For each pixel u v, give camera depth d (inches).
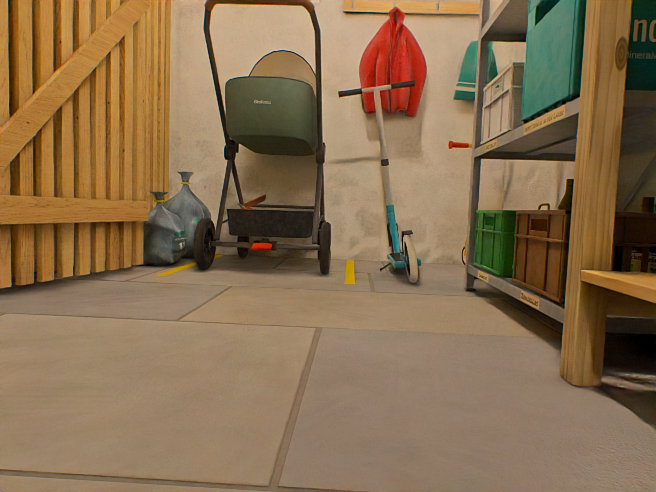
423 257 108.73
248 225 84.92
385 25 100.95
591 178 31.08
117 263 72.06
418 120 106.68
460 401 28.76
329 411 26.67
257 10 106.60
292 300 58.34
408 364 35.39
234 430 23.98
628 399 30.05
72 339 38.63
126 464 20.52
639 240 39.15
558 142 58.02
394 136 107.13
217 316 48.45
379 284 73.71
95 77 65.69
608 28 30.38
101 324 43.66
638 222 39.05
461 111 106.33
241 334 41.97
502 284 53.83
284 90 75.52
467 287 70.68
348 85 106.92
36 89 56.93
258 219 84.66
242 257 102.85
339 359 35.99
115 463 20.57
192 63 107.89
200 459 21.14
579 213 31.95
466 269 70.35
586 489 19.90
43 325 42.59
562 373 33.52
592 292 31.60
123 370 31.95
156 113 99.33
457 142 96.96
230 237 110.27
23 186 55.06
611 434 25.08
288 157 108.73
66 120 60.85
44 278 58.71
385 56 99.59
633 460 22.45
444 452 22.56
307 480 19.83
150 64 95.53
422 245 108.83
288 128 76.76
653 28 37.50
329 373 32.84
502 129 57.21
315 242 82.33
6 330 40.56
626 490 19.94
